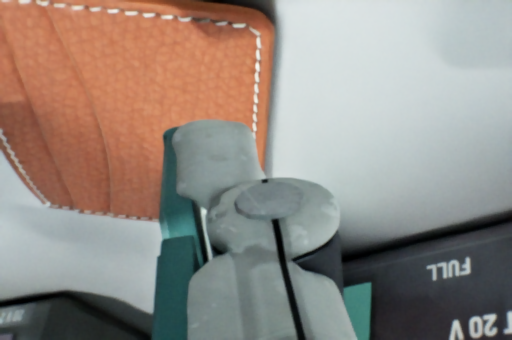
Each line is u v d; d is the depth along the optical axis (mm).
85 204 217
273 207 70
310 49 150
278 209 70
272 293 61
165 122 173
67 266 278
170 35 145
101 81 161
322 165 189
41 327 293
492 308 182
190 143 89
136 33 146
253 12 138
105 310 320
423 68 150
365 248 230
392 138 174
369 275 217
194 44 147
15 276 296
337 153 183
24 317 304
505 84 151
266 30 140
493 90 154
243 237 67
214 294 59
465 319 186
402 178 190
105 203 216
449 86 154
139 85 161
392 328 201
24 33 150
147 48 150
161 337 56
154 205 213
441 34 141
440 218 206
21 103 169
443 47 144
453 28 139
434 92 157
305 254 68
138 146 183
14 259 279
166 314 58
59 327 294
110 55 153
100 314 317
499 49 143
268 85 156
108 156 189
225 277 62
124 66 156
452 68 149
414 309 199
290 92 164
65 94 166
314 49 150
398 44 145
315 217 69
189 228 77
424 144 175
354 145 179
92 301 311
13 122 175
